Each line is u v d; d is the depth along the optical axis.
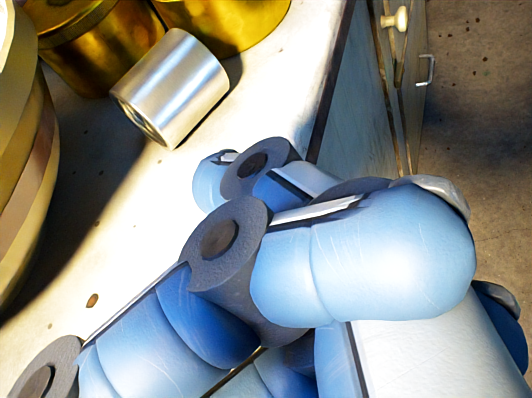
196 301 0.054
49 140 0.171
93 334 0.062
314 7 0.234
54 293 0.197
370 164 0.554
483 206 1.009
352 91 0.455
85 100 0.274
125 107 0.214
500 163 1.048
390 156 0.687
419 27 0.892
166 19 0.231
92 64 0.246
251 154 0.092
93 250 0.202
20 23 0.158
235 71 0.231
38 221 0.167
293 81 0.210
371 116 0.545
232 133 0.207
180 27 0.228
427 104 1.218
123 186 0.217
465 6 1.357
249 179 0.085
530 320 0.856
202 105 0.202
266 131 0.199
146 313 0.056
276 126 0.198
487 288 0.059
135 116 0.218
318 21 0.227
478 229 0.986
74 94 0.284
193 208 0.192
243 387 0.069
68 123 0.268
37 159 0.159
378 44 0.542
